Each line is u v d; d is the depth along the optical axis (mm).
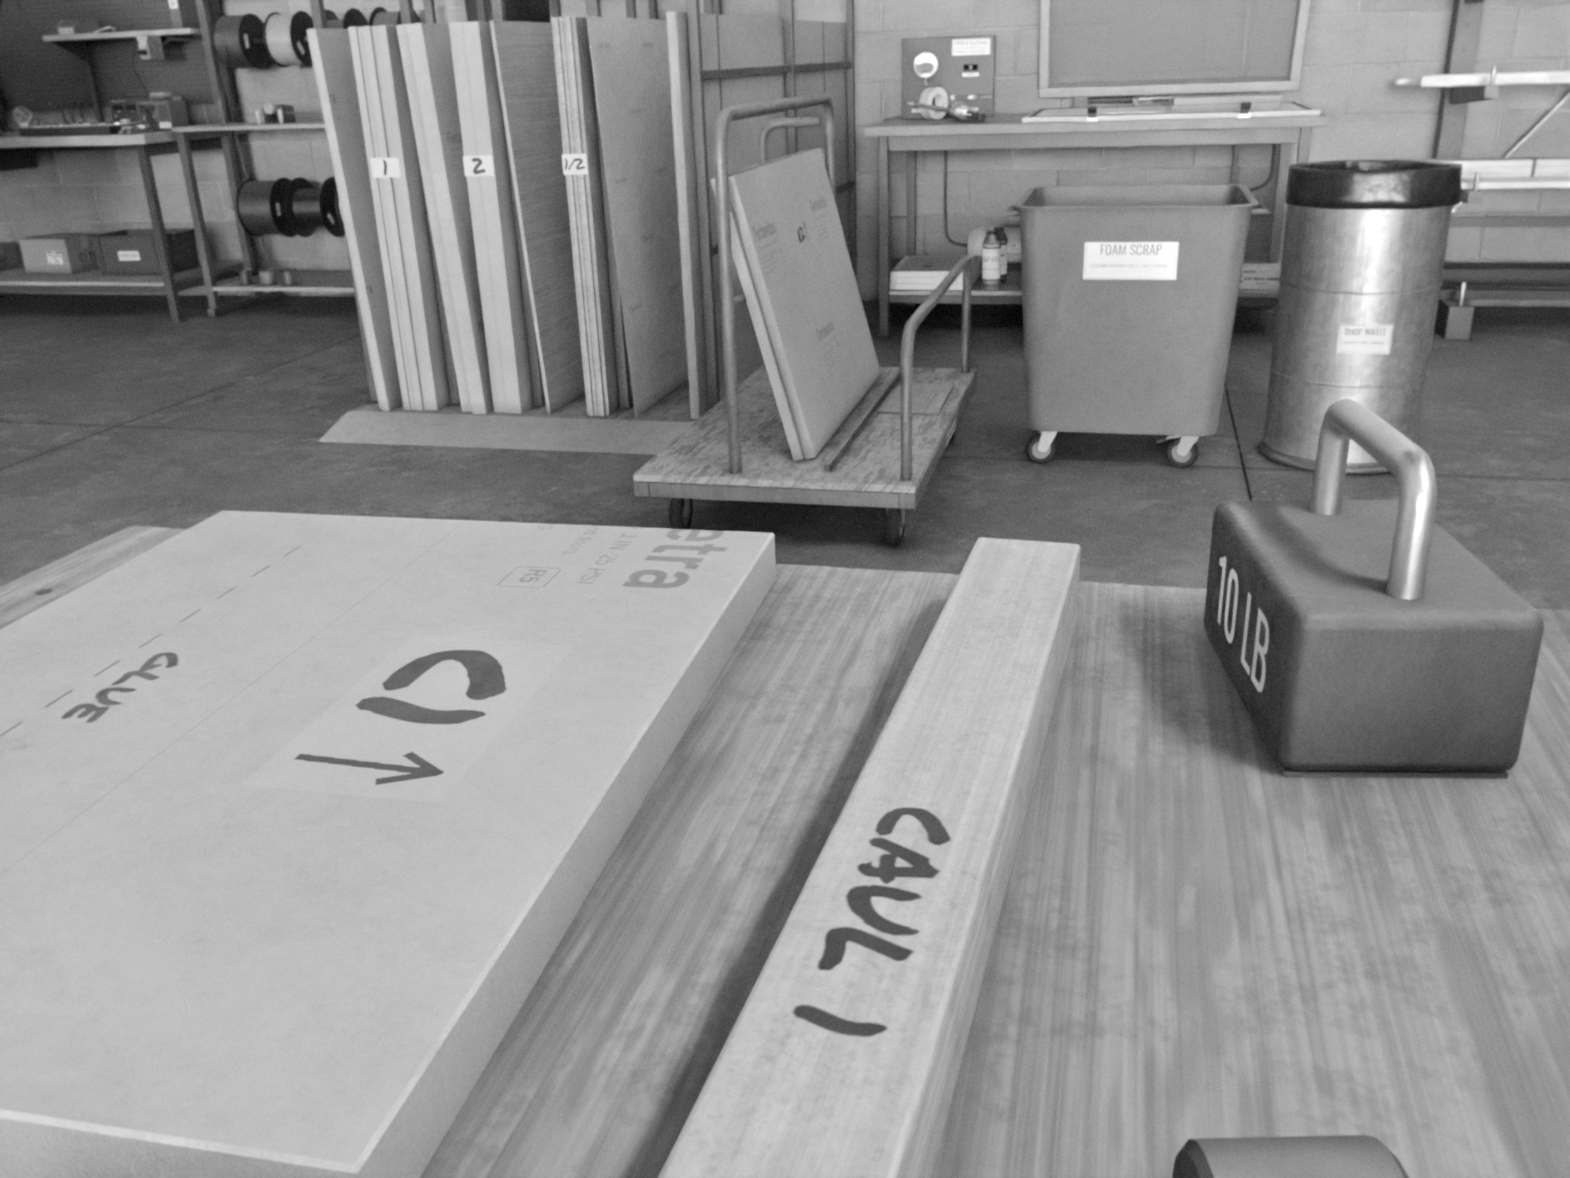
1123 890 400
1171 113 5094
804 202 3643
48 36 6781
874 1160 258
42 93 7229
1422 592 442
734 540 628
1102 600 610
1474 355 4986
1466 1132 308
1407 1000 350
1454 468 3708
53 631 554
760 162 4086
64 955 348
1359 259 3483
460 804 412
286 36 6411
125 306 7213
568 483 3875
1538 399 4364
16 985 337
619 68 4181
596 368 4346
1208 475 3729
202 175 7199
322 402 4941
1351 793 447
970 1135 312
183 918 361
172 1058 310
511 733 454
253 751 449
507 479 3935
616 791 428
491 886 370
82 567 700
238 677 505
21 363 5839
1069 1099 322
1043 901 397
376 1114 291
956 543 3288
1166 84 5706
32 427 4741
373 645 528
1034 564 551
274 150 7039
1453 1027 340
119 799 422
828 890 342
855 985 306
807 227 3626
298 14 6441
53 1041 317
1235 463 3825
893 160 6264
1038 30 5901
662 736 474
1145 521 3390
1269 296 5248
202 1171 287
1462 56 5445
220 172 7165
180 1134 287
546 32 4361
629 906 402
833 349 3652
